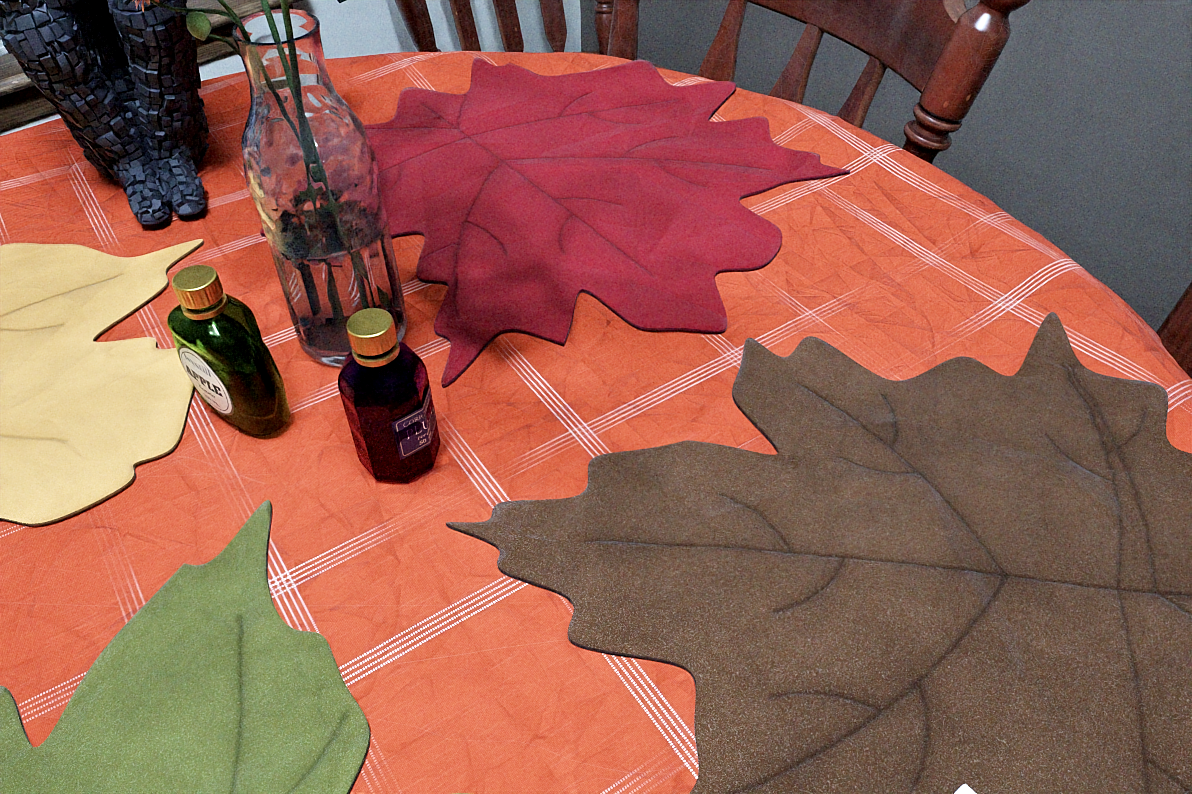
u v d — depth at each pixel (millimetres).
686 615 456
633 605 460
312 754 406
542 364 593
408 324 622
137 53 642
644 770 404
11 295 641
